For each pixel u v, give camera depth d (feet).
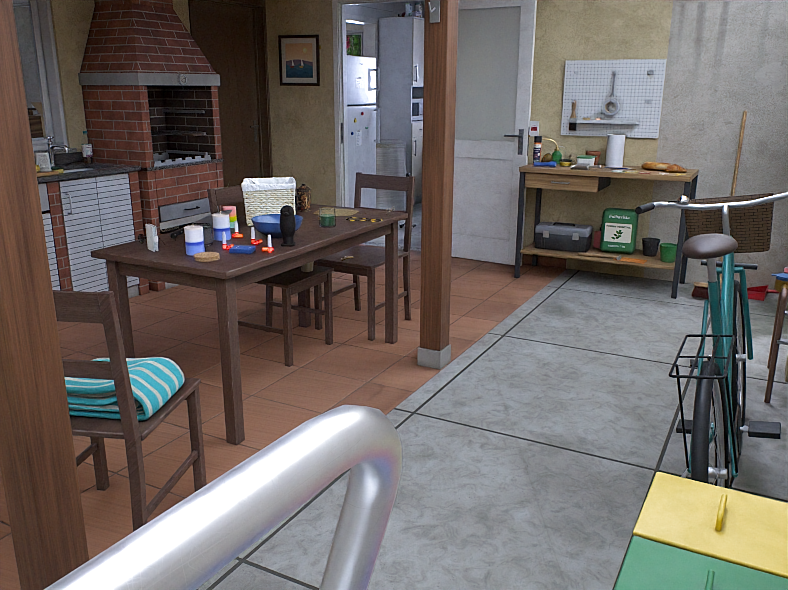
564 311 15.404
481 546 7.530
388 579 7.026
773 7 15.414
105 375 6.455
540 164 17.288
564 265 19.013
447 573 7.113
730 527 5.252
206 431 10.013
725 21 15.900
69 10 15.778
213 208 12.278
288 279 12.213
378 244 21.855
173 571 0.639
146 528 0.662
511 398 11.109
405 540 7.629
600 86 17.417
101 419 7.079
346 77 21.160
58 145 15.325
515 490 8.578
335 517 8.035
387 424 0.983
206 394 11.209
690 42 16.328
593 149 17.937
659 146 17.188
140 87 15.491
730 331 8.636
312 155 21.967
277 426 10.163
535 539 7.650
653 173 16.036
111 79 15.723
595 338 13.758
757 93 15.951
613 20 16.980
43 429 5.425
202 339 13.635
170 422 10.275
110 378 6.460
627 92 17.160
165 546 0.646
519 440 9.793
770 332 14.128
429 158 11.338
